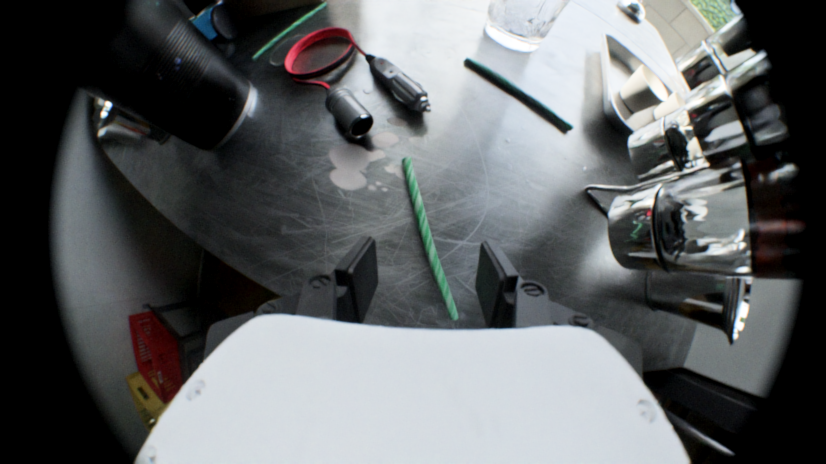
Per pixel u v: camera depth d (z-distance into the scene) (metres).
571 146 0.171
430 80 0.169
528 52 0.178
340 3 0.177
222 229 0.152
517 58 0.177
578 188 0.168
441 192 0.162
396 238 0.158
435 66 0.171
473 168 0.164
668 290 0.130
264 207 0.155
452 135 0.166
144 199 0.432
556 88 0.176
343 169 0.160
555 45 0.183
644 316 0.162
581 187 0.168
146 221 0.462
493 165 0.165
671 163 0.082
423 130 0.165
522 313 0.059
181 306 0.679
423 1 0.180
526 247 0.162
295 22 0.165
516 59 0.176
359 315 0.087
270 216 0.155
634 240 0.088
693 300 0.096
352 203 0.159
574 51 0.184
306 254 0.154
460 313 0.156
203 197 0.153
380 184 0.161
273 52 0.168
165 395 0.315
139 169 0.147
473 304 0.157
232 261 0.150
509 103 0.171
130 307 0.349
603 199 0.168
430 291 0.156
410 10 0.178
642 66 0.131
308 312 0.056
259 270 0.151
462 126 0.167
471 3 0.183
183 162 0.153
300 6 0.174
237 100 0.141
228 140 0.158
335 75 0.167
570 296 0.160
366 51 0.170
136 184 0.145
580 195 0.167
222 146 0.157
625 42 0.200
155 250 0.535
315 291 0.066
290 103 0.163
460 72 0.171
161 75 0.052
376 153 0.162
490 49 0.176
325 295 0.065
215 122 0.130
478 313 0.157
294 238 0.155
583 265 0.163
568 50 0.183
